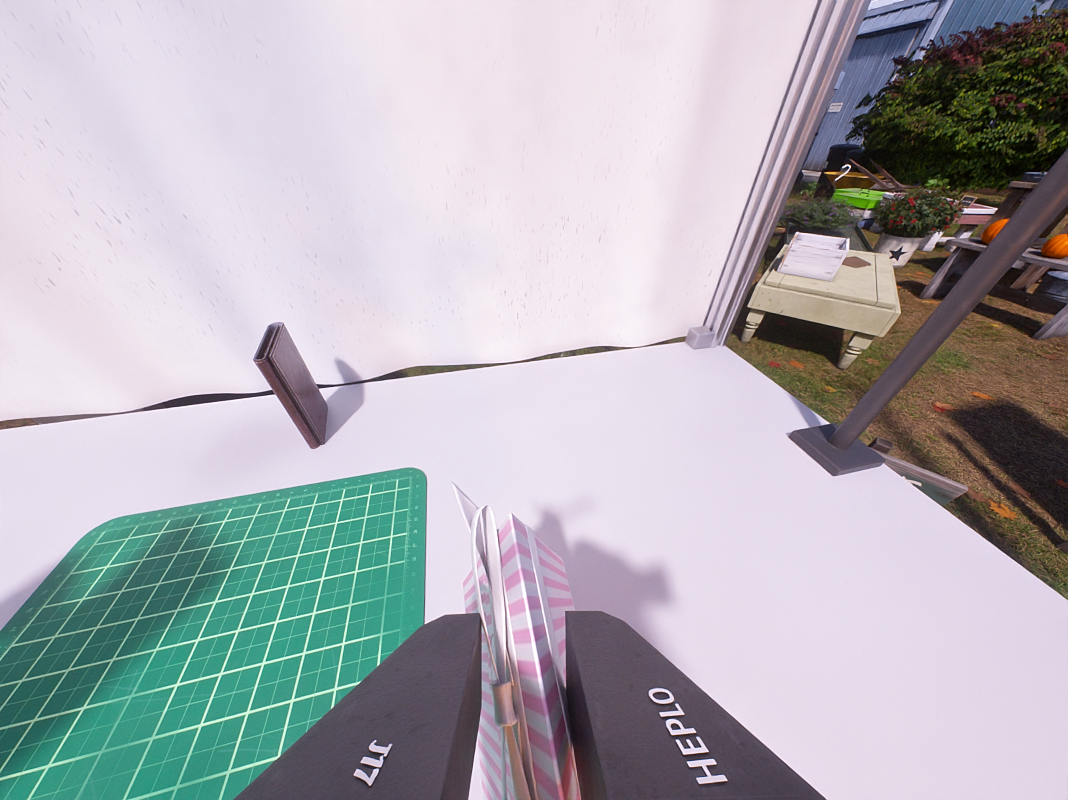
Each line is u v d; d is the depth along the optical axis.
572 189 0.394
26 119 0.271
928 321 0.270
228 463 0.361
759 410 0.422
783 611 0.247
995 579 0.263
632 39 0.323
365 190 0.358
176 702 0.208
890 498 0.321
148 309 0.377
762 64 0.357
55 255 0.334
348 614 0.246
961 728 0.198
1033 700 0.208
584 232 0.429
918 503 0.316
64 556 0.281
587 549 0.284
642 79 0.342
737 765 0.050
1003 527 1.255
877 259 2.373
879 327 1.845
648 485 0.335
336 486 0.334
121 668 0.222
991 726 0.199
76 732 0.198
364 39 0.286
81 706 0.207
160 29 0.253
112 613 0.247
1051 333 2.334
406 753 0.052
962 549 0.282
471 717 0.072
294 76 0.294
